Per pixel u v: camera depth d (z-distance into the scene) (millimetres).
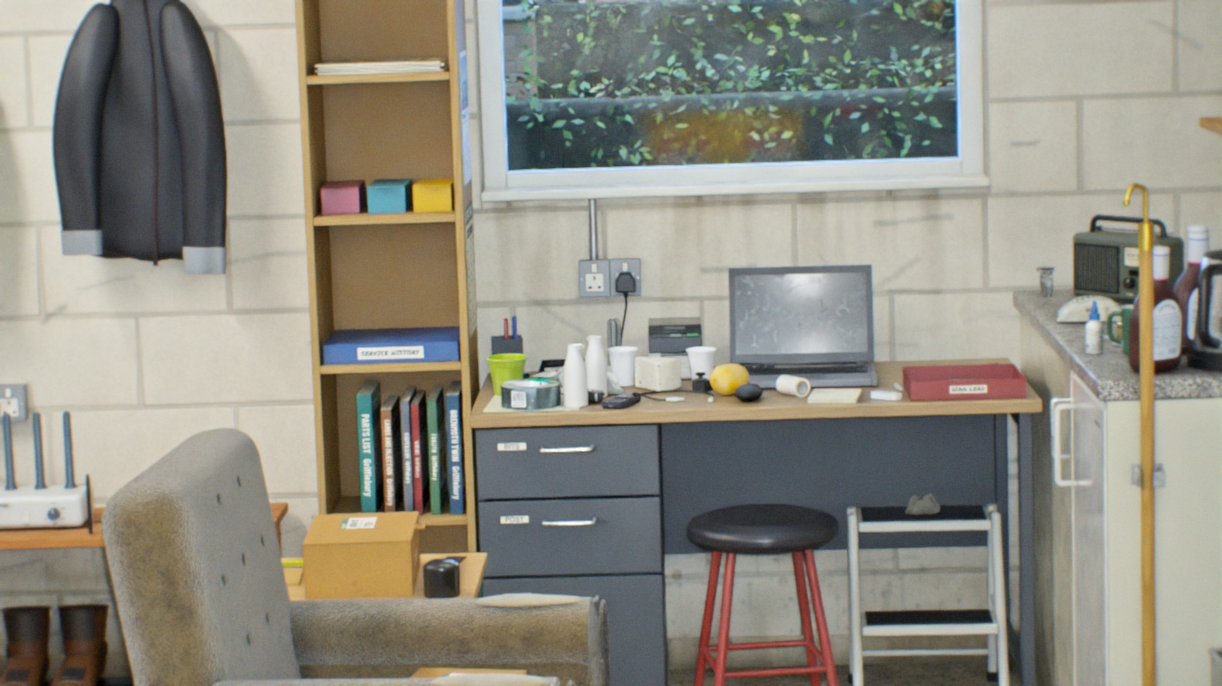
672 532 6836
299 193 6828
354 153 6789
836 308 6693
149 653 4573
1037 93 6751
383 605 5107
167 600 4557
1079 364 5678
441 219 6512
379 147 6786
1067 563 6062
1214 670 5366
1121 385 5430
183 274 6862
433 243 6815
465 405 6568
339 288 6835
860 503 6815
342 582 5341
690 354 6530
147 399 6905
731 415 6232
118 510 4556
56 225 6854
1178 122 6752
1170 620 5492
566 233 6825
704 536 6134
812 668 6160
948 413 6219
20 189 6843
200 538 4611
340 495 6887
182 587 4562
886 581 6924
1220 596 5483
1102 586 5554
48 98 6811
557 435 6260
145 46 6677
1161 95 6746
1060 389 6093
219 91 6658
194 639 4573
